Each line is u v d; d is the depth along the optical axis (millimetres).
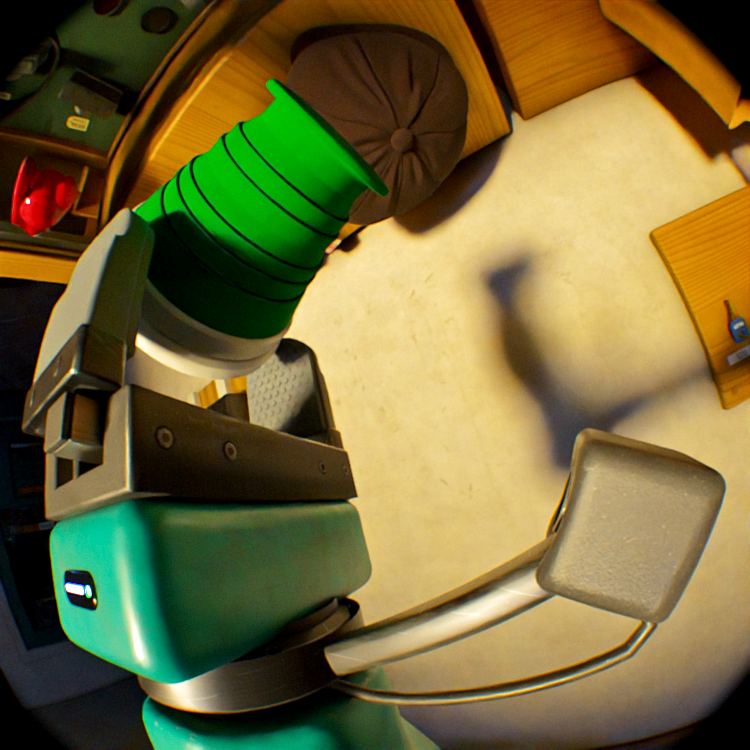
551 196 407
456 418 499
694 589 278
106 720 980
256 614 54
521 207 434
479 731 440
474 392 484
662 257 318
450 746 470
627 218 348
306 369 147
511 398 454
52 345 57
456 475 498
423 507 528
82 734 744
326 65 213
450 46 253
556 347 417
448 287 503
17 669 873
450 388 504
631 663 312
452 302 500
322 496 100
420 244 527
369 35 207
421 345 530
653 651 295
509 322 453
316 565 81
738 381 255
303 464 97
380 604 573
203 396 859
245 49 205
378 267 572
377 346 575
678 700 235
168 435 54
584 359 396
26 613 1226
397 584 553
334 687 58
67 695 1093
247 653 51
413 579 536
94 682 1357
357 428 598
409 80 237
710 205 256
